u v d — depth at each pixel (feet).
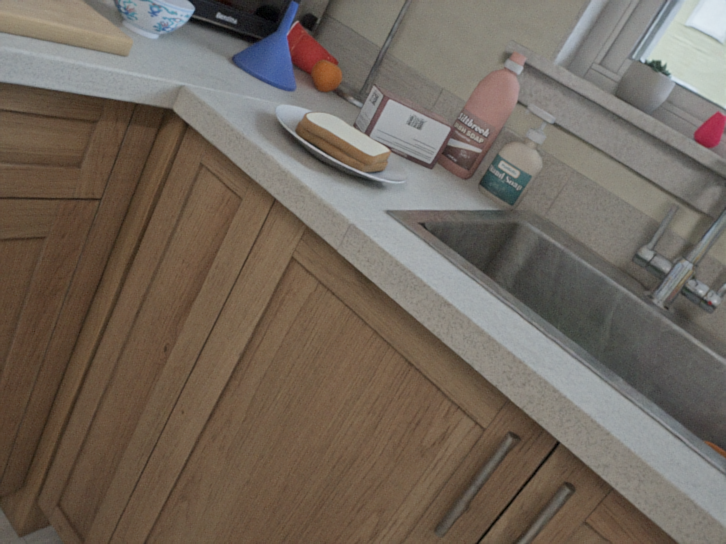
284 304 2.638
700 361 3.117
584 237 3.819
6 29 2.188
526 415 2.064
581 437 1.857
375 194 2.683
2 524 3.926
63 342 3.320
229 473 2.879
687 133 3.758
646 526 1.879
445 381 2.219
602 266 3.505
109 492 3.366
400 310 2.302
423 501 2.325
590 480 1.963
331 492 2.559
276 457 2.714
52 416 3.585
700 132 3.466
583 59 4.059
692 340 3.138
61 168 2.677
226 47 3.734
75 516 3.606
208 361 2.879
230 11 3.831
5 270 2.809
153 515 3.165
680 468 1.828
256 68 3.422
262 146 2.500
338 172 2.697
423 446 2.310
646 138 3.616
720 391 3.071
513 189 3.583
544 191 3.934
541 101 3.931
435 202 3.039
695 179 3.490
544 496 2.048
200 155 2.831
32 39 2.280
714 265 3.446
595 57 4.019
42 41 2.312
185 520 3.067
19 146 2.502
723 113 3.677
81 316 3.299
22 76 2.195
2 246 2.724
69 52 2.350
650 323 3.235
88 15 2.616
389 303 2.326
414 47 4.442
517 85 3.598
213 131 2.612
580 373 2.077
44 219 2.769
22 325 3.042
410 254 2.266
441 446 2.269
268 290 2.652
